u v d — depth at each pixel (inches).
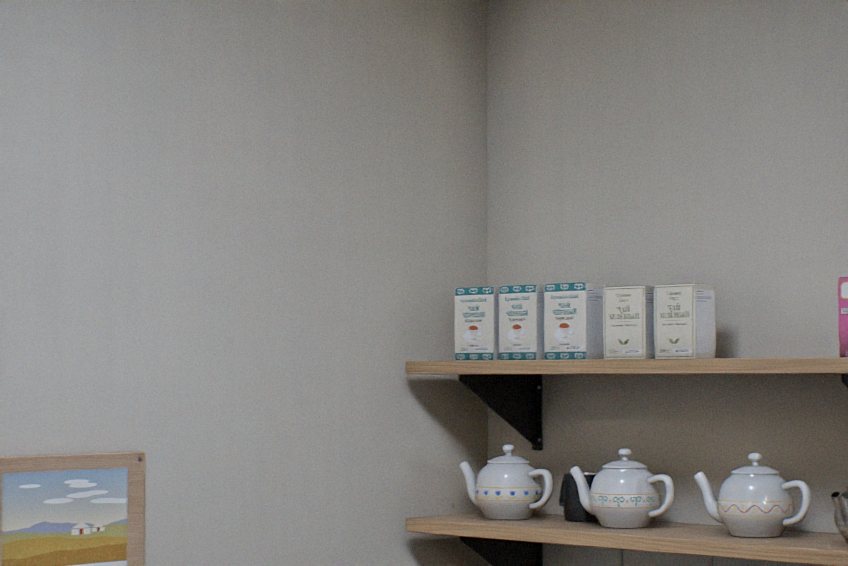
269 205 127.96
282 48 129.32
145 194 120.28
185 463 121.90
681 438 130.66
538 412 139.57
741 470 119.33
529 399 139.07
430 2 140.32
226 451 124.45
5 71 112.92
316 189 131.19
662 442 131.79
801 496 123.72
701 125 130.37
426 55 139.81
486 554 135.04
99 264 117.47
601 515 126.14
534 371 126.71
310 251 130.58
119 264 118.59
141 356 119.61
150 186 120.59
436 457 139.11
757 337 126.55
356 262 133.79
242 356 125.74
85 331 116.52
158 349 120.61
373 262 135.03
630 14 135.07
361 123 134.62
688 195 130.94
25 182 113.68
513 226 142.24
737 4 128.60
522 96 142.05
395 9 137.57
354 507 132.82
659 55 133.13
